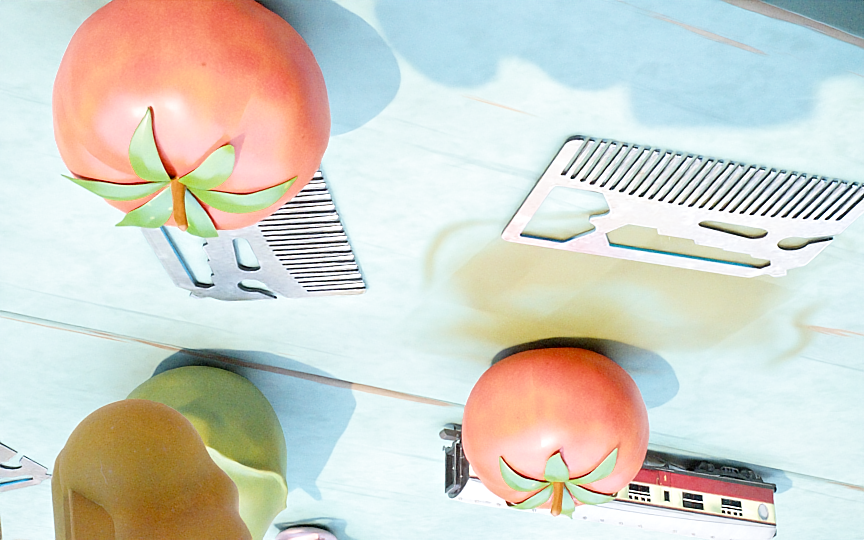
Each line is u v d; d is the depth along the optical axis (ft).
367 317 1.571
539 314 1.553
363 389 1.739
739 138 1.265
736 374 1.683
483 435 1.568
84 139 1.048
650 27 1.134
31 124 1.262
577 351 1.580
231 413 1.571
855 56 1.162
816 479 1.980
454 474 1.780
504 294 1.514
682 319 1.557
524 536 2.189
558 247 1.419
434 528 2.164
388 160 1.303
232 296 1.518
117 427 0.640
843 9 1.154
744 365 1.661
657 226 1.382
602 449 1.540
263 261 1.452
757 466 1.945
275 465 1.591
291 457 1.926
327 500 2.066
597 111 1.233
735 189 1.323
